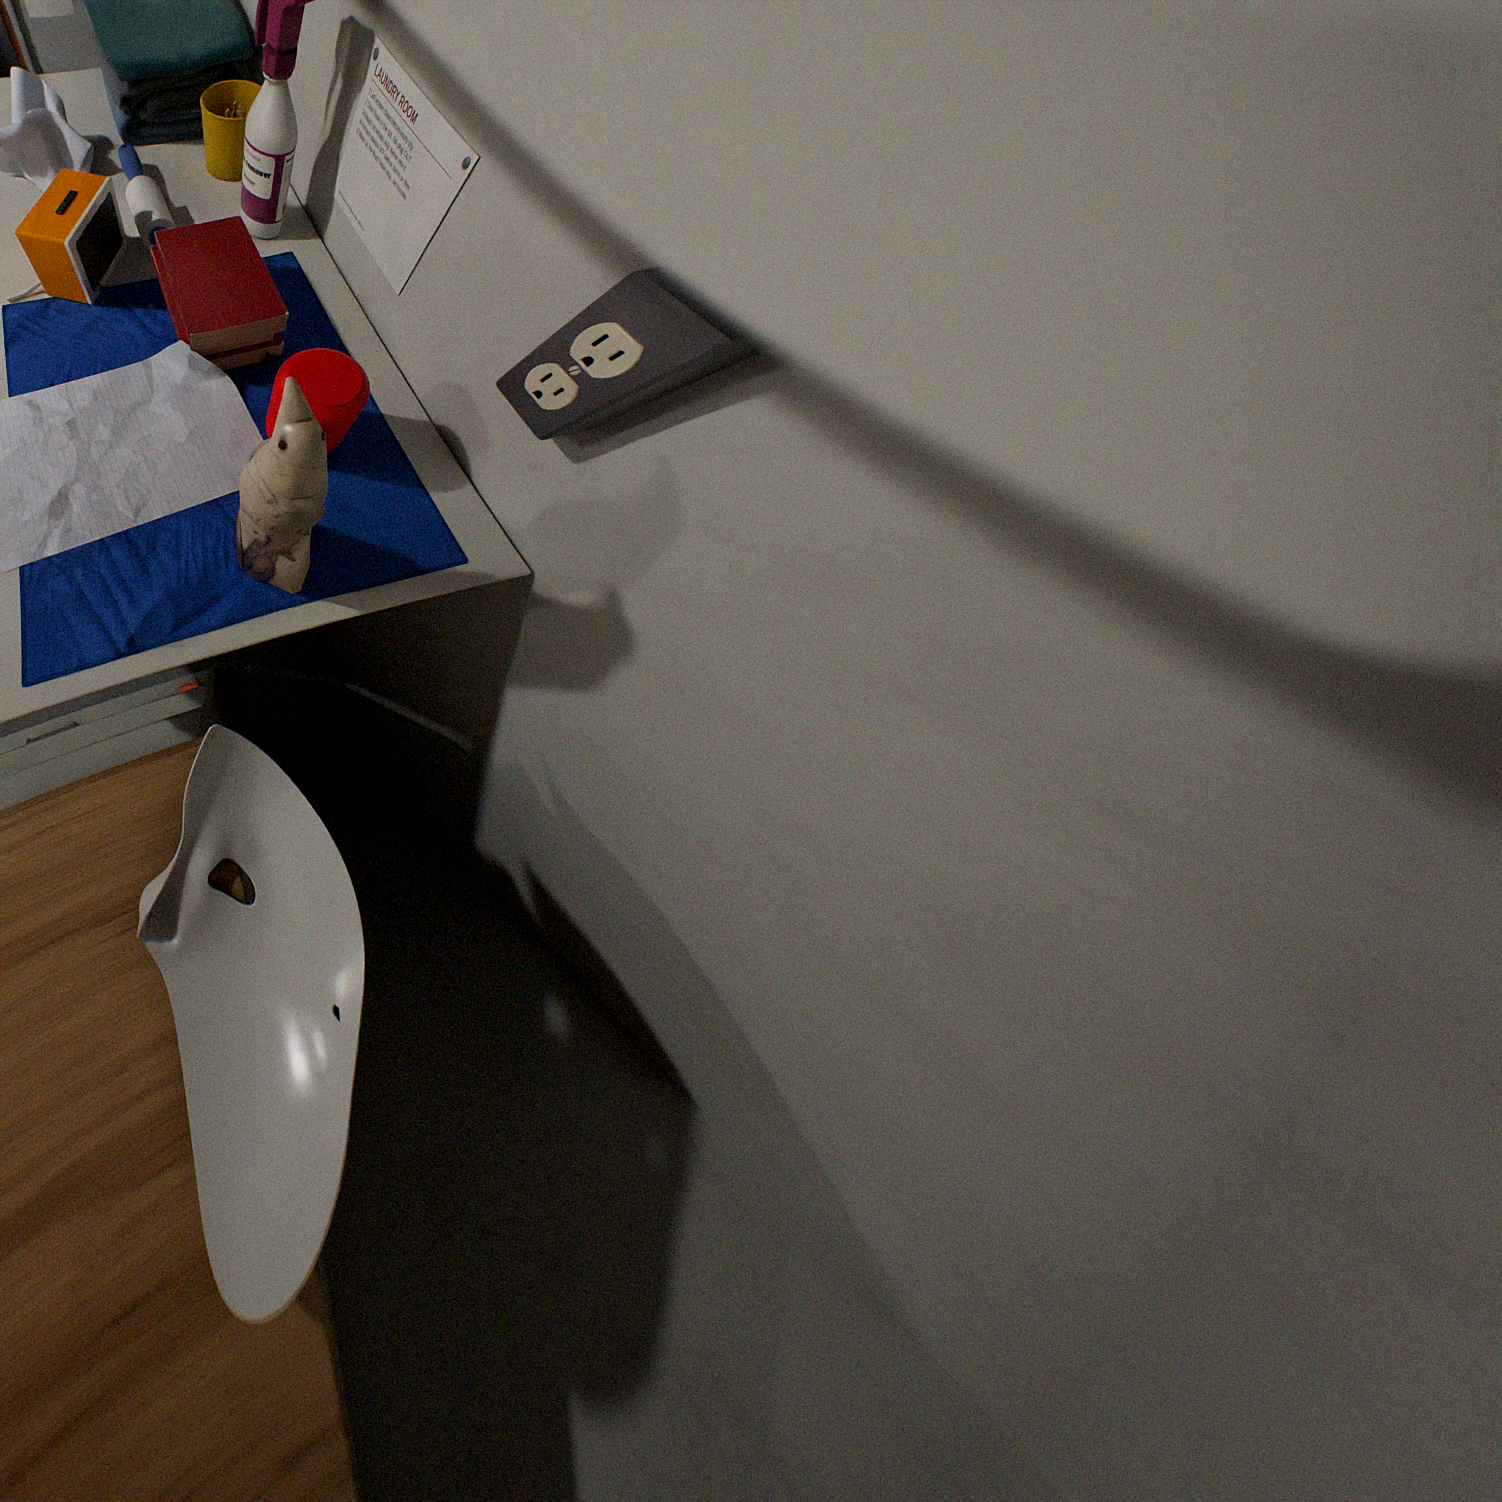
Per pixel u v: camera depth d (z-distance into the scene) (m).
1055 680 0.203
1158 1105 0.237
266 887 0.326
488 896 0.665
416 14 0.069
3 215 0.634
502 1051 0.502
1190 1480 0.291
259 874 0.330
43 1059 0.305
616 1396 0.361
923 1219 0.333
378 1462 0.362
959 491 0.201
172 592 0.380
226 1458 0.270
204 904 0.318
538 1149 0.443
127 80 0.624
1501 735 0.166
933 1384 0.362
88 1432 0.273
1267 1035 0.210
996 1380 0.342
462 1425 0.363
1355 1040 0.200
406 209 0.423
